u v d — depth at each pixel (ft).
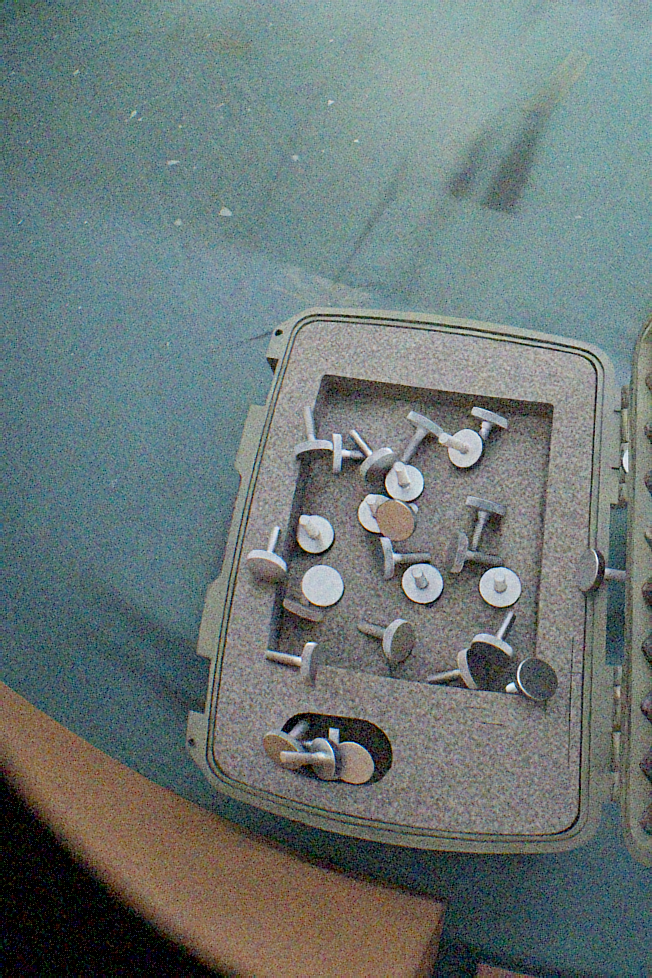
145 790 1.227
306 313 2.168
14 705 1.188
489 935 1.362
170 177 2.734
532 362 2.242
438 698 1.583
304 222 2.731
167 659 1.637
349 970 0.680
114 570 1.745
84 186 2.604
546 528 1.931
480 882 1.470
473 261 2.768
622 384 2.570
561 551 1.899
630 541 1.883
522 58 3.593
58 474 1.862
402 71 3.386
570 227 2.962
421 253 2.745
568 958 1.352
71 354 2.138
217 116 3.001
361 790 1.379
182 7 3.495
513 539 1.990
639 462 1.995
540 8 3.910
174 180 2.728
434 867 1.471
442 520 1.980
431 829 1.363
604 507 1.995
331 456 1.950
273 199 2.770
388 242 2.751
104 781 1.087
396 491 1.977
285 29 3.472
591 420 2.160
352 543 1.876
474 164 3.082
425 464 2.074
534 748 1.551
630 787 1.445
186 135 2.896
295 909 0.884
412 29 3.613
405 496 1.974
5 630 1.460
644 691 1.607
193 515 1.944
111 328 2.250
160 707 1.535
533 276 2.781
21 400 1.964
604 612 1.809
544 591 1.820
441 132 3.168
